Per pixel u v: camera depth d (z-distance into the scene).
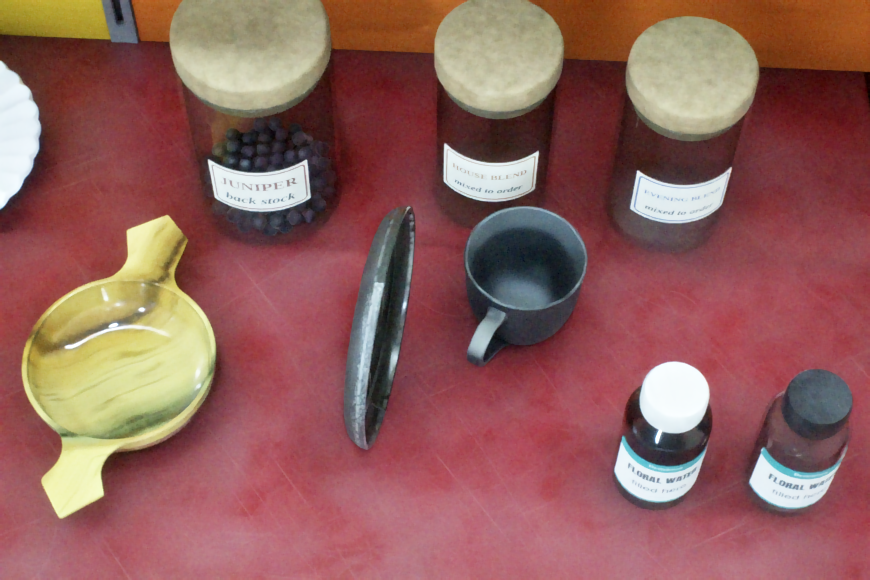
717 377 1.002
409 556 0.941
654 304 1.028
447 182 1.027
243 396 0.993
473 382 0.999
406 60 1.127
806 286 1.036
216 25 0.937
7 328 1.016
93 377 0.988
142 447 0.949
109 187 1.071
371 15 1.099
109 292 0.997
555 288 1.016
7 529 0.947
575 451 0.975
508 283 1.024
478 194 1.018
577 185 1.075
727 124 0.940
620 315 1.024
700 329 1.019
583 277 0.958
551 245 1.001
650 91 0.934
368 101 1.109
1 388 0.995
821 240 1.054
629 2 1.076
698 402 0.874
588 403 0.992
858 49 1.104
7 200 1.041
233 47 0.929
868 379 1.002
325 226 1.057
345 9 1.095
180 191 1.070
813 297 1.032
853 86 1.119
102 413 0.976
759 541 0.947
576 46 1.116
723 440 0.980
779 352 1.011
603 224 1.059
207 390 0.958
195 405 0.947
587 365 1.006
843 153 1.089
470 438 0.979
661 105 0.930
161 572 0.934
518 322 0.961
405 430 0.982
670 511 0.956
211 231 1.054
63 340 0.994
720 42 0.953
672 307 1.027
